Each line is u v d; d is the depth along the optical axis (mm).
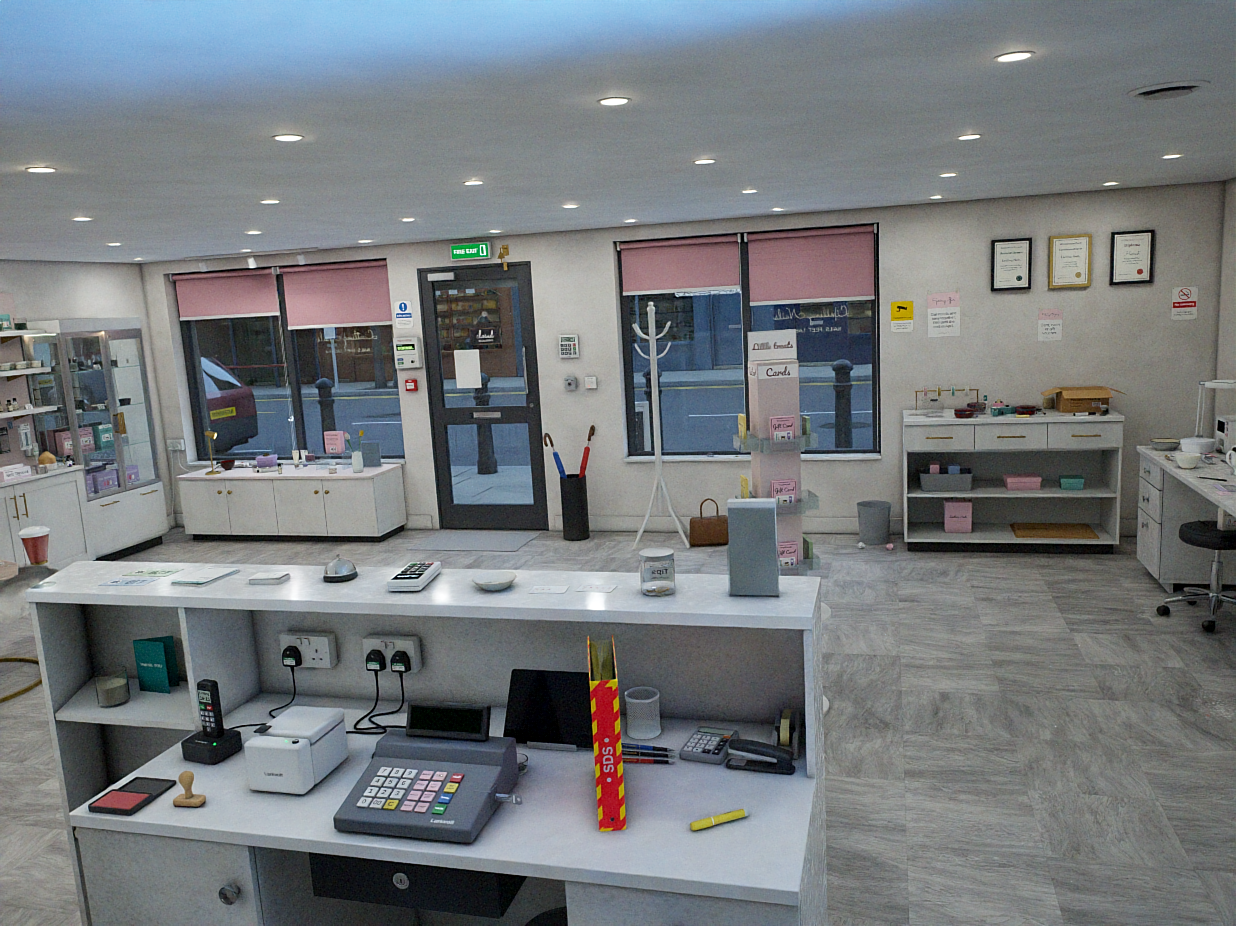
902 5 1854
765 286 7082
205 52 1909
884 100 2807
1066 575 5867
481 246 7440
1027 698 4192
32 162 3046
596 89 2445
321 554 7402
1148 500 5582
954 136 3591
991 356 6676
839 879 2988
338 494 7632
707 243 7140
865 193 5646
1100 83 2734
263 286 8151
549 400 7568
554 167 3822
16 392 7071
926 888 2920
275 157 3210
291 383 8283
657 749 2233
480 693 2541
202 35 1795
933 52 2250
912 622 5206
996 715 4046
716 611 2071
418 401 7861
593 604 2165
